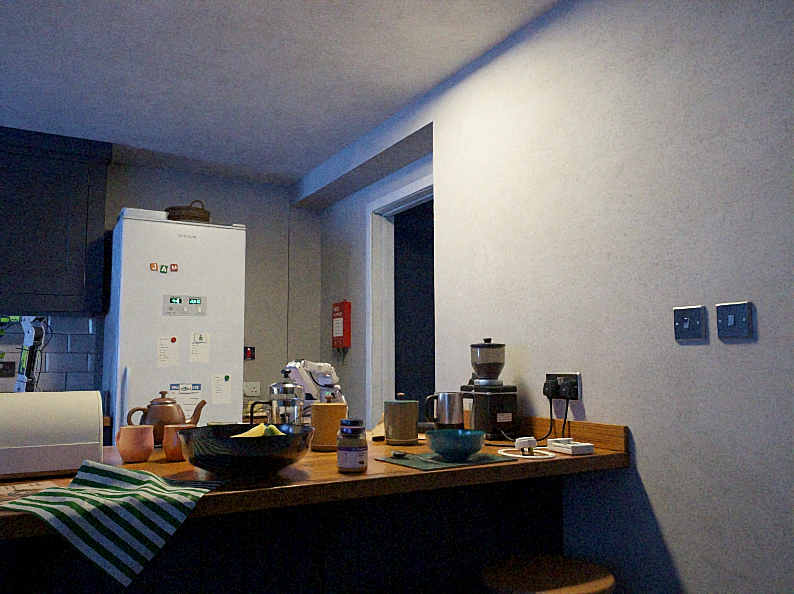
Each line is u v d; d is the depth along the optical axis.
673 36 1.721
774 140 1.474
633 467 1.775
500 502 1.873
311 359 4.223
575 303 1.989
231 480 1.367
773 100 1.480
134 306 3.079
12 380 3.400
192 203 3.627
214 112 3.011
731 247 1.554
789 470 1.415
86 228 3.505
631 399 1.790
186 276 3.209
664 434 1.694
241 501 1.250
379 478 1.400
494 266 2.343
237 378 3.292
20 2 2.091
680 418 1.654
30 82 2.683
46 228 3.255
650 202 1.763
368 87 2.746
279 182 4.175
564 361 2.019
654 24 1.776
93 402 1.512
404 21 2.217
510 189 2.283
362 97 2.848
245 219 4.102
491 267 2.358
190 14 2.167
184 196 3.927
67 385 3.526
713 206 1.599
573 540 1.954
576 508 1.949
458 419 2.038
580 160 1.996
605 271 1.890
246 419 3.472
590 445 1.736
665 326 1.705
